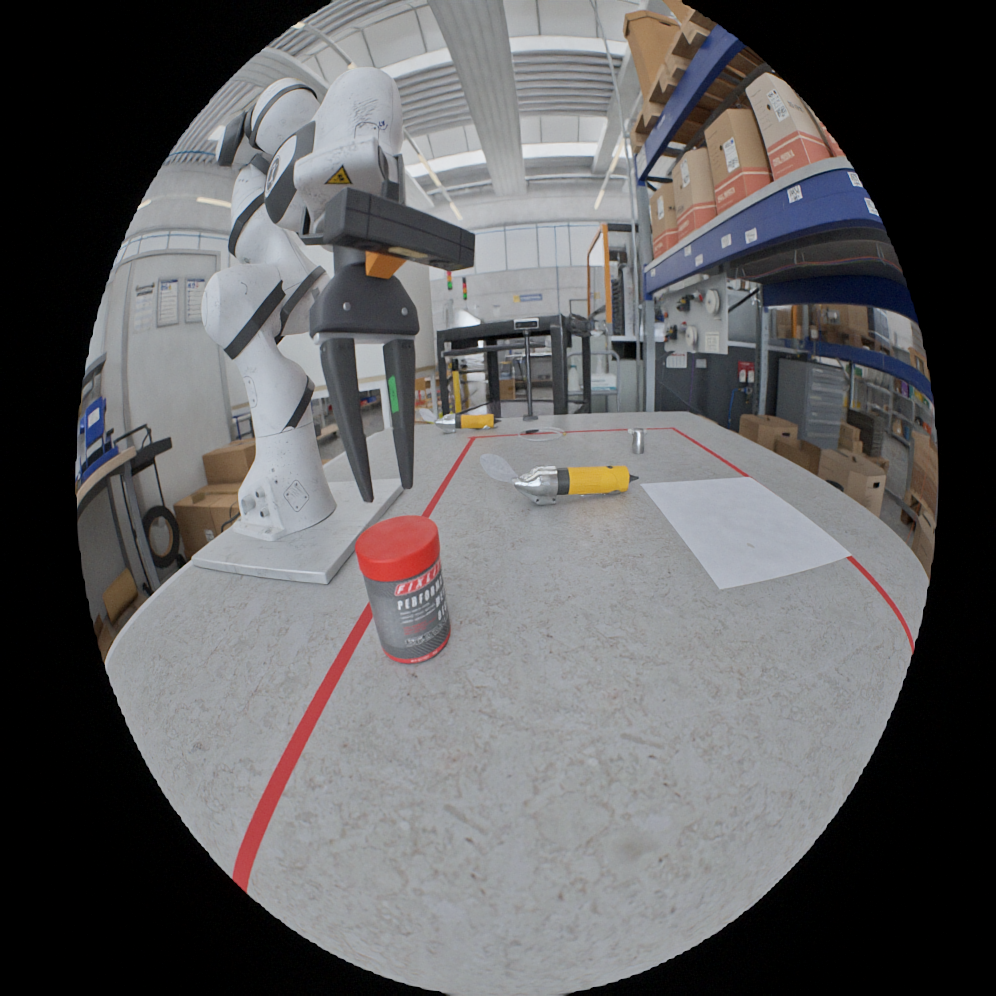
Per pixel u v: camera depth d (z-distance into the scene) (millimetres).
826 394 2136
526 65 4087
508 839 144
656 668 245
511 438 996
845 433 2322
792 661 207
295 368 464
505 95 4056
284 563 397
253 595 354
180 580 364
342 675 257
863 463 1044
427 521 297
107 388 862
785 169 548
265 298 393
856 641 184
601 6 2509
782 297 1689
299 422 479
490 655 281
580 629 300
